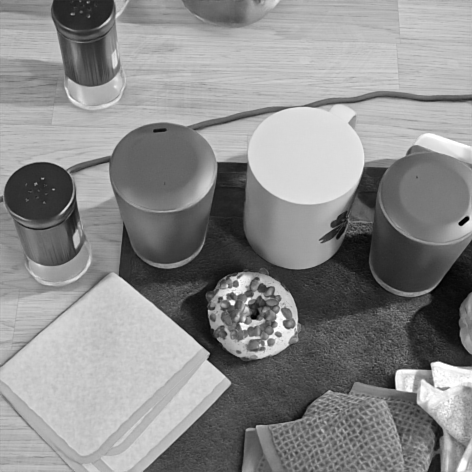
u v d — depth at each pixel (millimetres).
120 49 1038
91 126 992
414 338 889
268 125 846
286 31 1054
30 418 849
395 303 905
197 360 869
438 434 821
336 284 912
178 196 800
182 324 890
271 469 820
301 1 1074
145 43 1043
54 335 879
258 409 855
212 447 839
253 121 1000
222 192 955
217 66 1031
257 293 873
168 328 882
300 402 859
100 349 874
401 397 836
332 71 1031
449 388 795
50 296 905
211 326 876
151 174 807
